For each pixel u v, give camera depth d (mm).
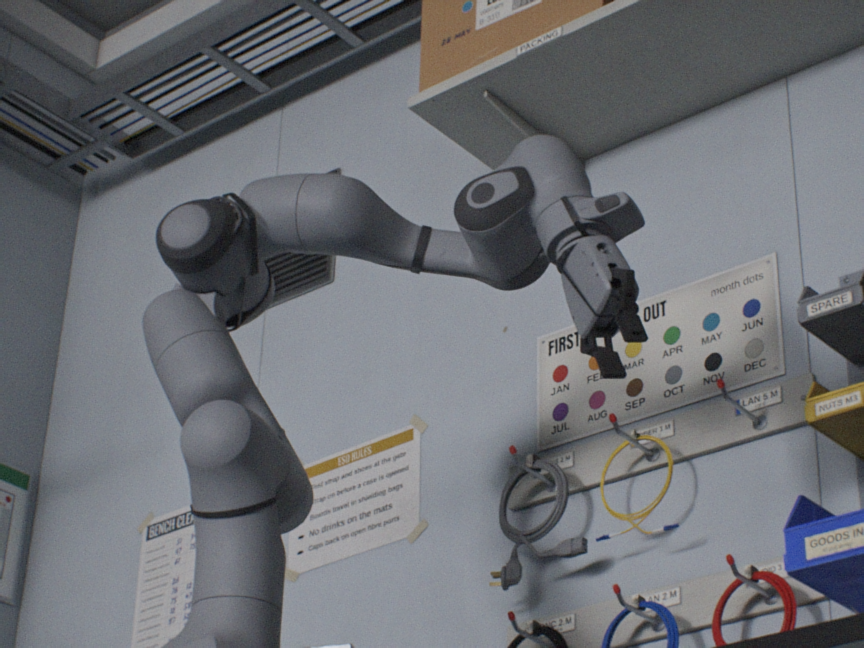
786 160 2859
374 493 3134
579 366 2951
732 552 2623
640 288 2943
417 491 3071
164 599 3369
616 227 2328
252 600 2185
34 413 3820
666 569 2684
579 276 2280
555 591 2798
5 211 3927
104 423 3714
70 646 3489
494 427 3021
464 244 2484
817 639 1803
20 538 3684
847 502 2536
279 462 2279
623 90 2967
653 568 2699
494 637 2837
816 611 2497
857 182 2753
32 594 3632
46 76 4150
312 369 3373
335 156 3593
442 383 3141
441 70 3010
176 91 4054
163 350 2392
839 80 2858
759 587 2508
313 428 3304
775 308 2748
